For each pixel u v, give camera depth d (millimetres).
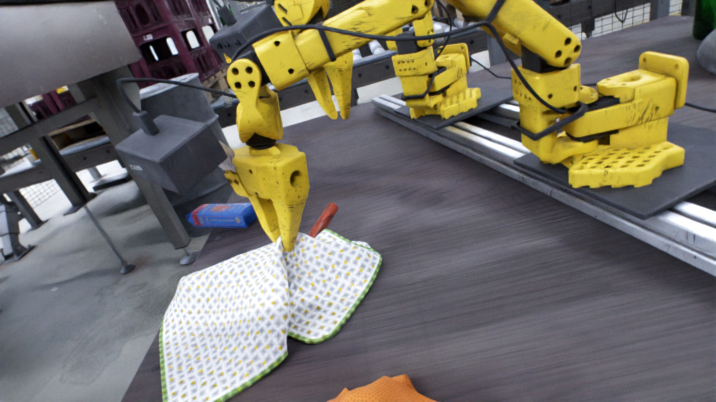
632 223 321
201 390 309
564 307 285
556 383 239
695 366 225
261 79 293
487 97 612
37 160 2448
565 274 311
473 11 290
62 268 2214
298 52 281
